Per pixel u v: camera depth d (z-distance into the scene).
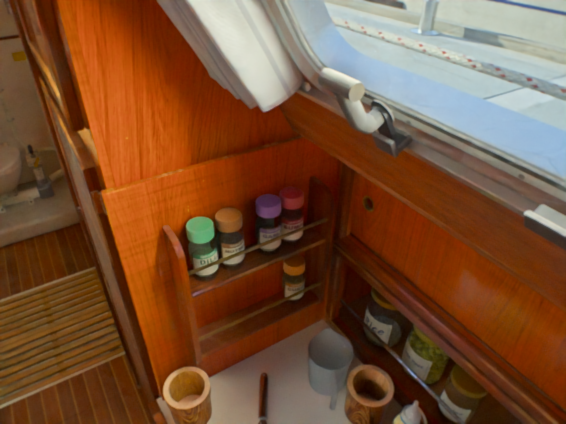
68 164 1.100
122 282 0.771
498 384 0.591
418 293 0.714
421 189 0.468
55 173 2.924
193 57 0.558
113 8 0.477
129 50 0.511
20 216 2.681
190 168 0.612
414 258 0.707
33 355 1.984
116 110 0.540
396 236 0.730
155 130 0.583
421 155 0.378
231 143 0.663
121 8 0.482
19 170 2.563
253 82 0.452
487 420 0.817
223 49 0.416
